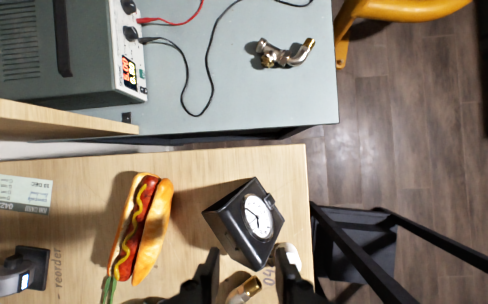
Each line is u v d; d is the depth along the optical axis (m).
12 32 0.348
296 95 0.429
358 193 1.185
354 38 1.196
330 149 1.194
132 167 0.319
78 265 0.321
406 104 1.179
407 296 0.413
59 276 0.322
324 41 0.428
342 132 1.192
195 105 0.438
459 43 1.171
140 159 0.319
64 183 0.323
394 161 1.179
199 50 0.439
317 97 0.428
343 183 1.189
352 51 1.196
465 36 1.170
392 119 1.182
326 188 1.192
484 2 1.139
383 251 0.932
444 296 1.159
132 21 0.403
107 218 0.320
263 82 0.432
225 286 0.311
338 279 0.939
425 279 1.164
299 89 0.429
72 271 0.321
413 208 1.171
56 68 0.345
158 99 0.441
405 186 1.174
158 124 0.441
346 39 1.166
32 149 0.481
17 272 0.286
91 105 0.418
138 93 0.402
